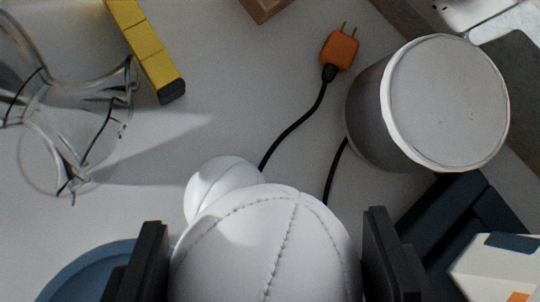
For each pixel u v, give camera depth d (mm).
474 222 408
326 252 147
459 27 455
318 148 446
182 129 421
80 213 381
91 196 387
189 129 422
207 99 435
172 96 401
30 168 382
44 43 416
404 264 134
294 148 440
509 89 471
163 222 393
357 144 423
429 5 466
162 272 145
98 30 431
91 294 303
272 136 439
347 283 149
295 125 441
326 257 146
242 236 144
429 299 132
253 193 161
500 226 424
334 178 440
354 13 502
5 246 361
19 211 371
